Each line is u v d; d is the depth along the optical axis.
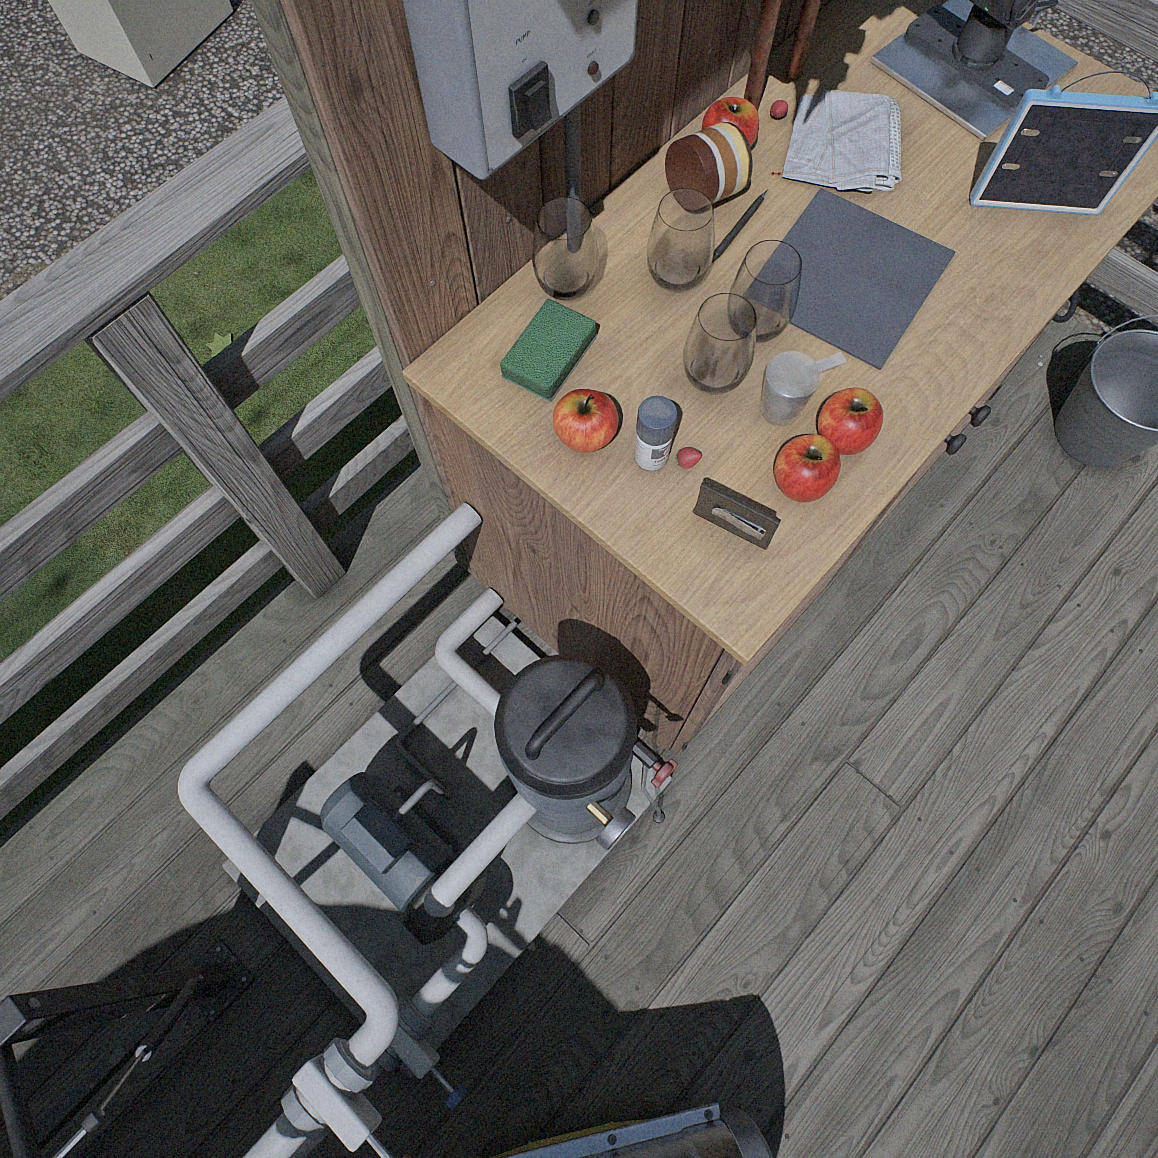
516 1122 1.515
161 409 1.163
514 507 1.187
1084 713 1.755
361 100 0.744
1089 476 1.944
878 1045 1.549
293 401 2.047
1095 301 2.113
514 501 1.166
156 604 1.870
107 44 2.340
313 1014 1.580
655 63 1.041
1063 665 1.791
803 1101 1.520
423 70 0.748
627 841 1.679
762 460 1.003
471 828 1.653
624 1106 1.521
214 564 1.901
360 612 1.281
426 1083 1.538
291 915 1.135
